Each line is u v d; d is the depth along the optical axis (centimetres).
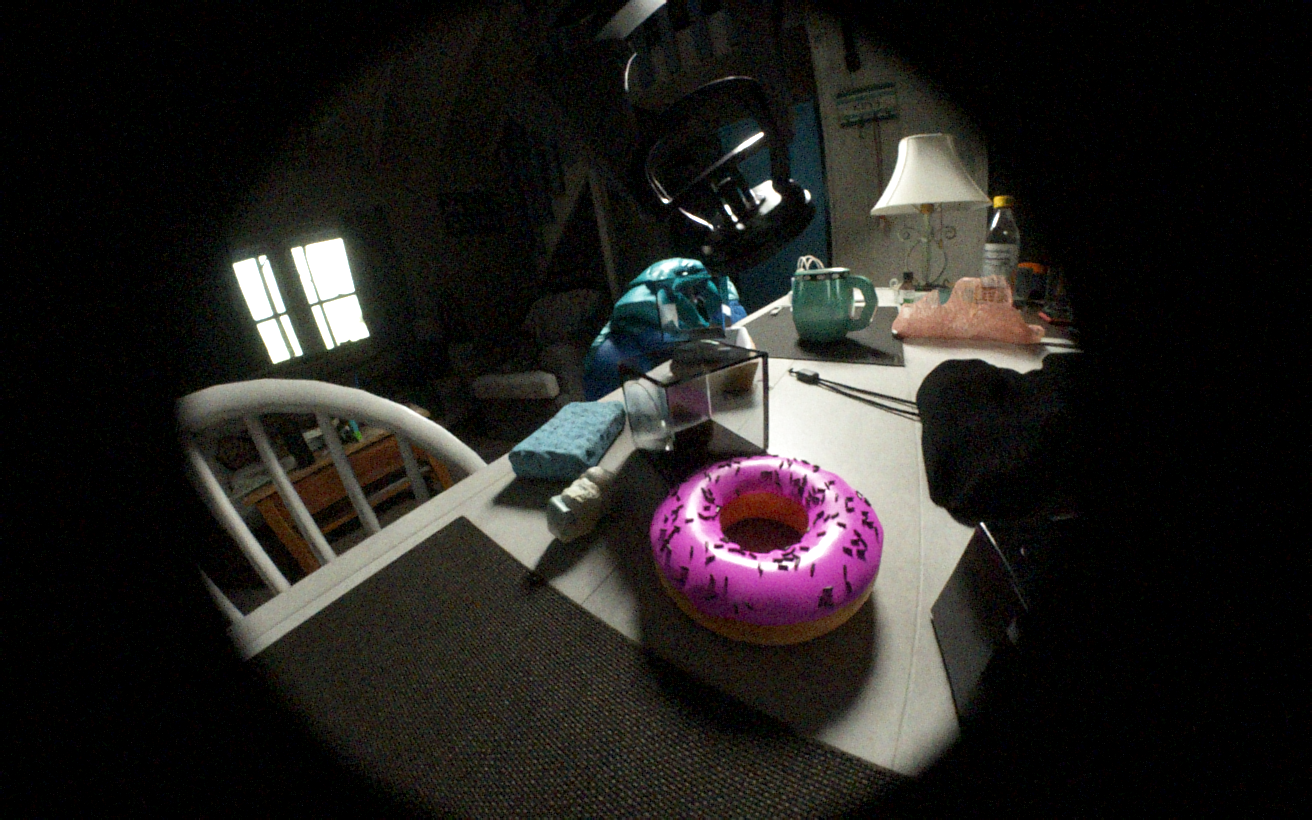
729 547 12.3
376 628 14.0
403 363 245.4
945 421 17.5
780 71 8.3
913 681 8.3
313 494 111.9
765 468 16.2
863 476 18.6
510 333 387.0
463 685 11.2
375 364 243.6
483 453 206.7
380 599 15.8
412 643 13.1
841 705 8.5
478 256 337.9
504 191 344.3
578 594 15.2
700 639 12.1
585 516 18.2
